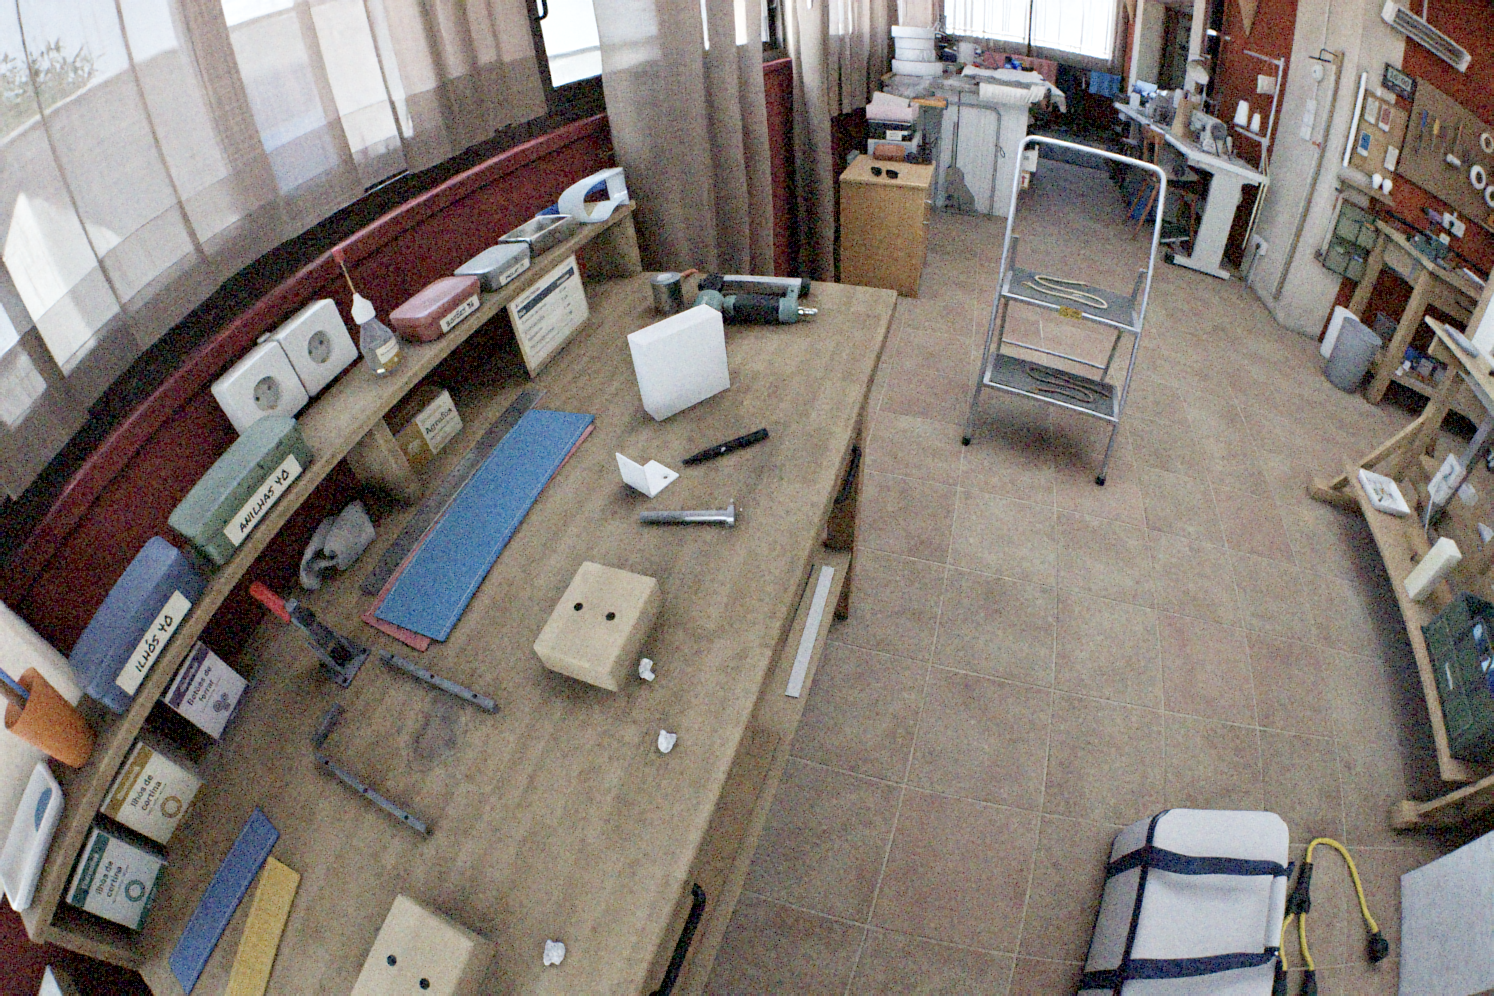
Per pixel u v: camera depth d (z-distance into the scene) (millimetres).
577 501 584
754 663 450
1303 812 916
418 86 495
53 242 203
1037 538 1545
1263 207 2438
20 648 229
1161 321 2357
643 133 915
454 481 621
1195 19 2748
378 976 265
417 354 568
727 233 1380
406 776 398
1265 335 2312
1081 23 4850
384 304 641
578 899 338
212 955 275
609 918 329
